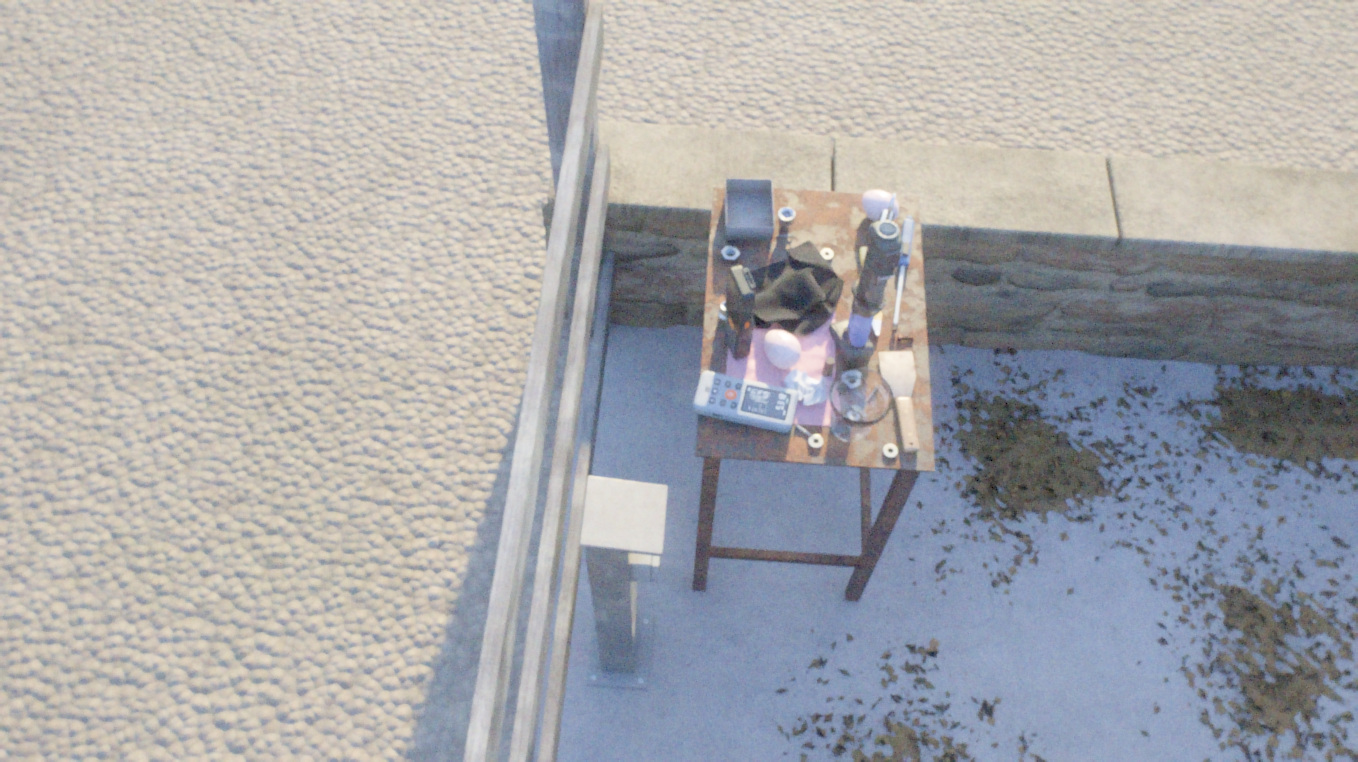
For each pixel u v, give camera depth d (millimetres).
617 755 2253
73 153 3048
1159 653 2408
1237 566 2519
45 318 2763
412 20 3377
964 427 2689
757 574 2470
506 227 2970
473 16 3396
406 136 3128
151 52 3263
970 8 3501
